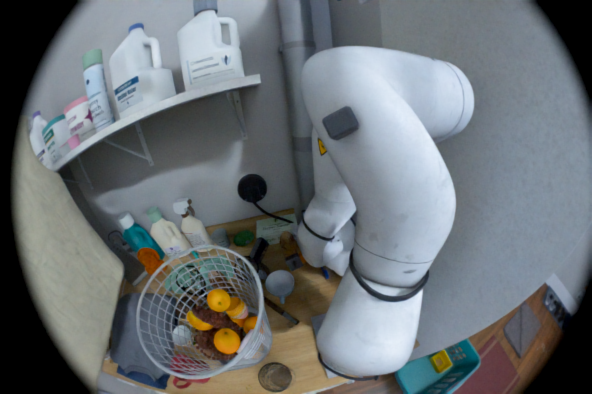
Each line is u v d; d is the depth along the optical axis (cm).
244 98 55.0
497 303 15.1
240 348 31.2
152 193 61.0
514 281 12.9
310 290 56.4
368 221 12.1
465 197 22.7
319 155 24.0
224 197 72.1
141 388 29.6
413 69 9.8
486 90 14.4
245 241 76.8
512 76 9.8
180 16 32.5
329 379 31.4
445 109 11.2
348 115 7.9
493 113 14.6
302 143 59.3
